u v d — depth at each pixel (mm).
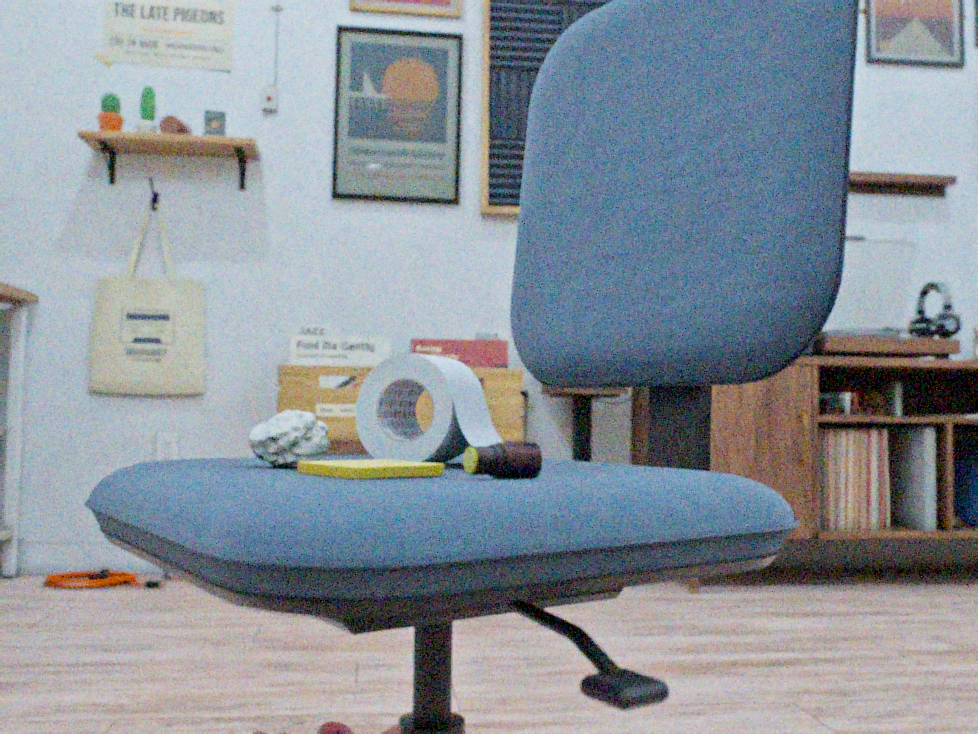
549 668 1962
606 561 555
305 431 730
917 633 2325
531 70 3233
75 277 3050
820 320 728
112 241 3070
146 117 3008
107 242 3068
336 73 3162
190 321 3056
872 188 3392
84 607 2504
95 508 711
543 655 2067
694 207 824
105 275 3062
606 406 3247
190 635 2209
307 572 468
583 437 3044
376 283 3169
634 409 3167
